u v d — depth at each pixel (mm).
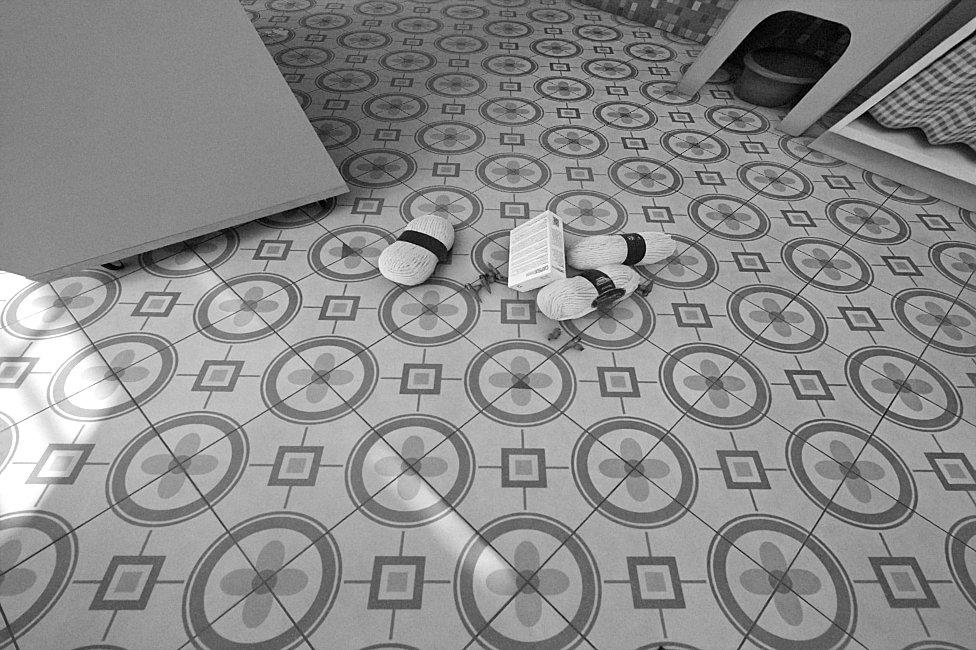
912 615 324
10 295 466
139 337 442
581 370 439
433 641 304
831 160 685
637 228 571
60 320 450
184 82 304
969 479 388
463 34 914
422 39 892
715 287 514
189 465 368
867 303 508
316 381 420
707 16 881
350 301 480
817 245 565
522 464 380
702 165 663
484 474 374
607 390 427
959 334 486
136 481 359
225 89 324
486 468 377
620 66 854
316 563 329
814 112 673
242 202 448
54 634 298
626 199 606
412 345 449
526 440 393
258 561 329
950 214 615
